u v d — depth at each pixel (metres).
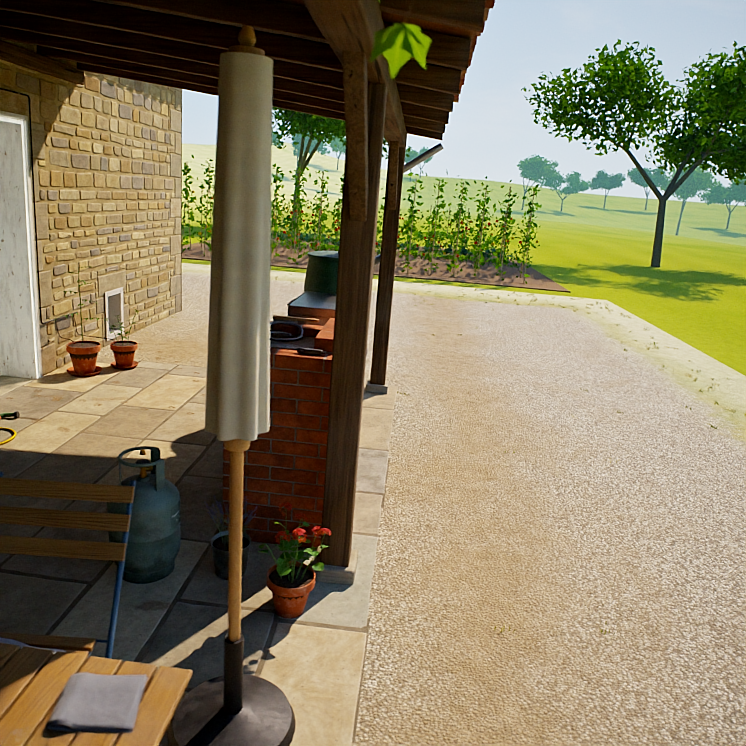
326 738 2.010
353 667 2.332
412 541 3.241
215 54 3.581
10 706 1.170
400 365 6.632
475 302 11.296
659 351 8.405
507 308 10.919
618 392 6.283
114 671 1.276
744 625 2.740
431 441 4.611
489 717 2.148
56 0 3.004
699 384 6.855
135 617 2.499
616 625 2.687
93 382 5.301
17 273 5.028
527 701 2.231
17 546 1.774
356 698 2.186
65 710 1.144
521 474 4.163
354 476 2.722
